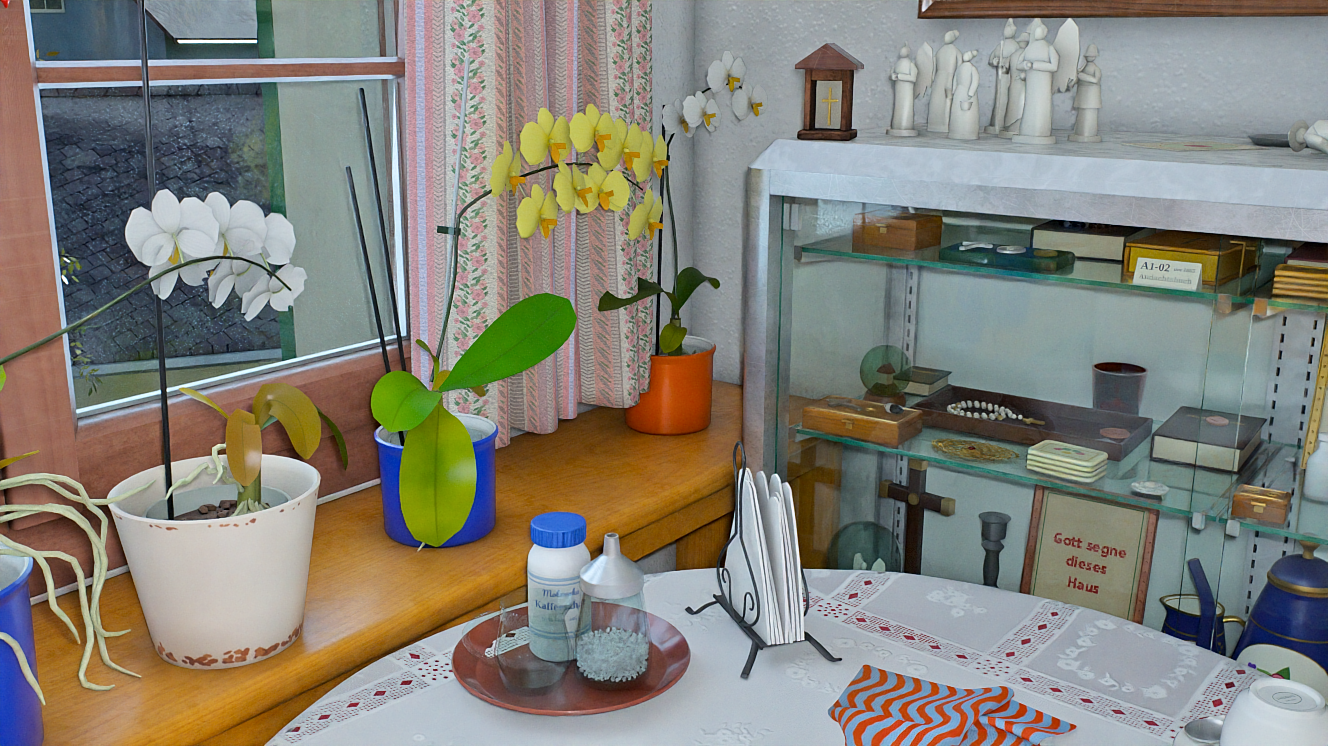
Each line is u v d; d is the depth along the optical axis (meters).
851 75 1.399
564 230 1.519
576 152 1.503
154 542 1.034
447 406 1.447
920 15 1.650
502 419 1.462
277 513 1.056
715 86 1.666
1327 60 1.415
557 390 1.571
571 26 1.463
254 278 1.060
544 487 1.524
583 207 1.432
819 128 1.436
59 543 1.217
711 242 1.967
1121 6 1.503
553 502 1.475
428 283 1.419
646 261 1.652
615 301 1.575
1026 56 1.363
